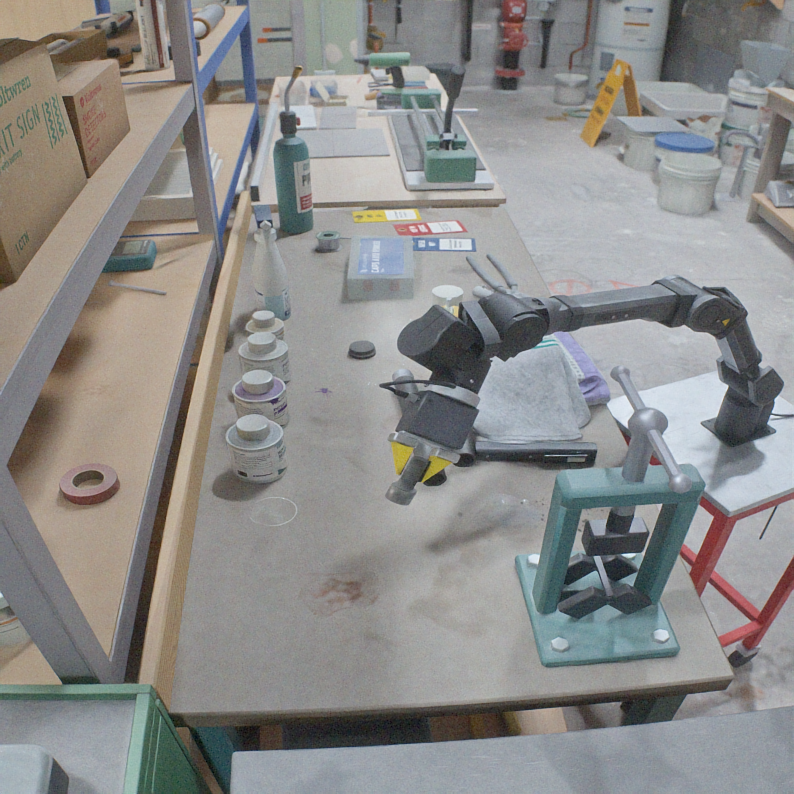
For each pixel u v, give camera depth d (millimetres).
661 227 3916
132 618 899
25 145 774
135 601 920
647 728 752
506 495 1124
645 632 901
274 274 1452
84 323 1390
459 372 957
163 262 1594
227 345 1451
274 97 2941
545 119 5547
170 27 1399
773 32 4497
